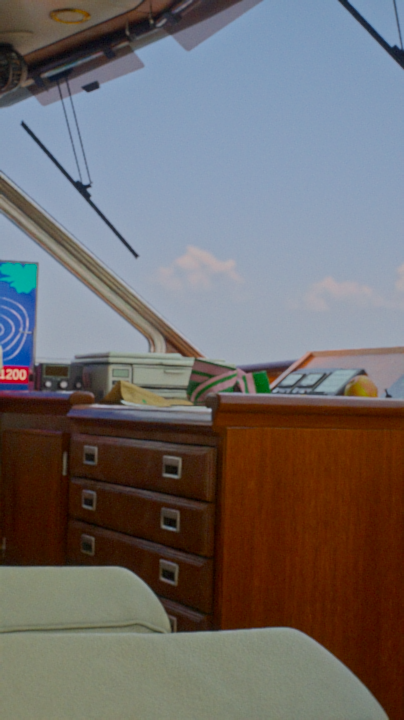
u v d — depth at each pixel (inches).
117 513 106.58
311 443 93.18
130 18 125.09
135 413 104.19
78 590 54.25
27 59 137.35
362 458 94.94
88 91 134.36
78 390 141.18
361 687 40.12
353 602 94.46
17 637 37.61
